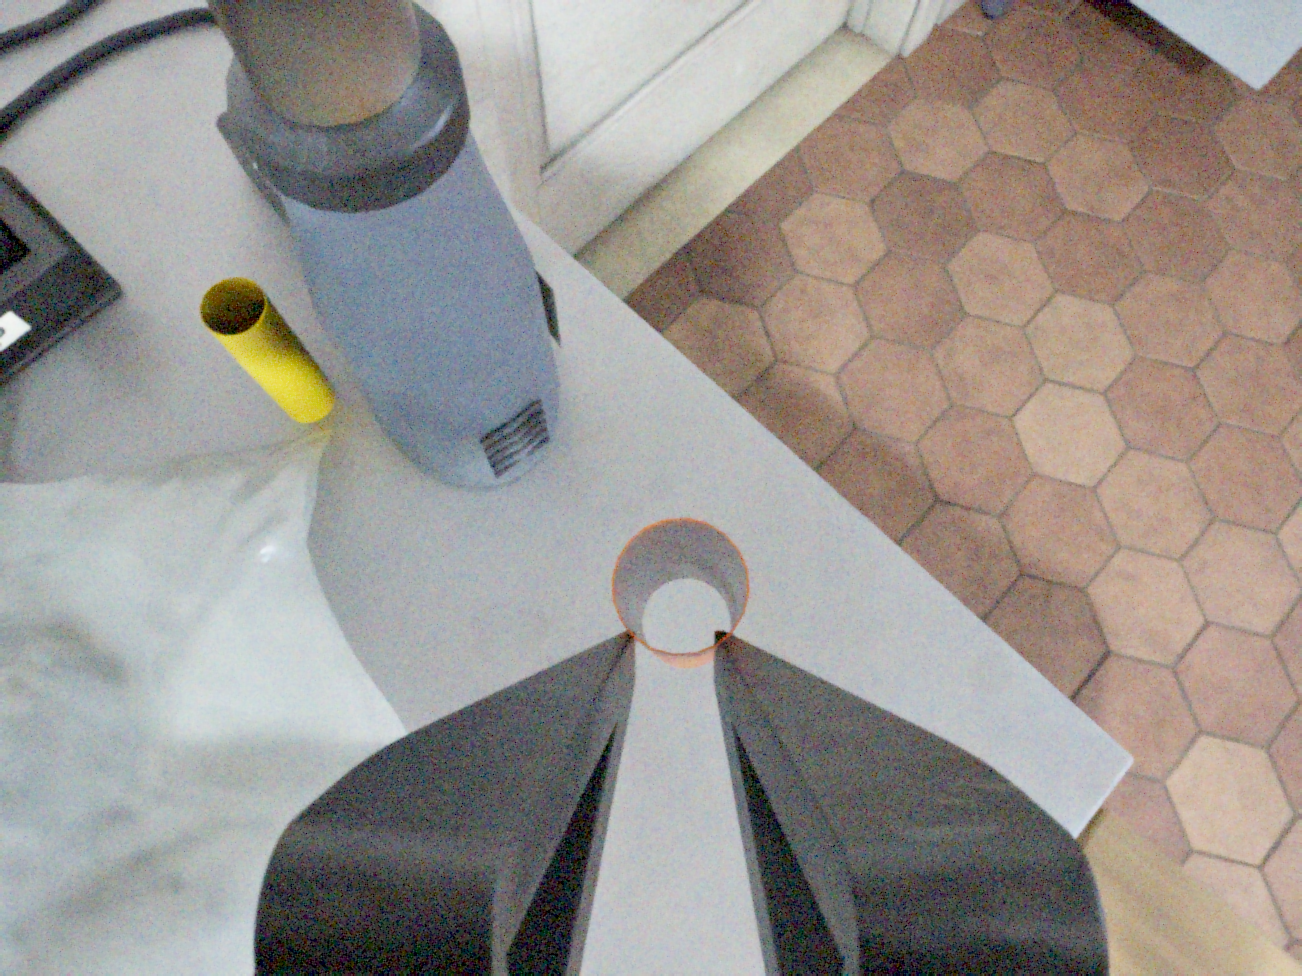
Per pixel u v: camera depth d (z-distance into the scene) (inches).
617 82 43.70
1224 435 51.41
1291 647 47.94
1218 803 45.51
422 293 8.28
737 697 4.75
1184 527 49.72
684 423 13.42
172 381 13.41
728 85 52.51
